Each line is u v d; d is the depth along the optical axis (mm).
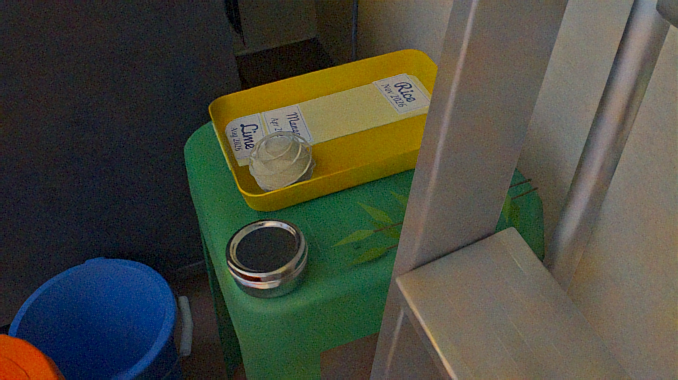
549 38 373
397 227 631
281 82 743
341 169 680
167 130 894
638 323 713
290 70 1596
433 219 426
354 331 610
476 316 417
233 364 1045
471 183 420
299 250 566
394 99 760
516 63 374
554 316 411
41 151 826
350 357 1076
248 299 571
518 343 402
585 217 426
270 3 1476
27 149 815
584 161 406
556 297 420
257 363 611
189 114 895
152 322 985
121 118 852
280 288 563
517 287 427
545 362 390
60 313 927
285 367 609
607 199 698
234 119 736
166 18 799
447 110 377
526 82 386
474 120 388
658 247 642
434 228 432
